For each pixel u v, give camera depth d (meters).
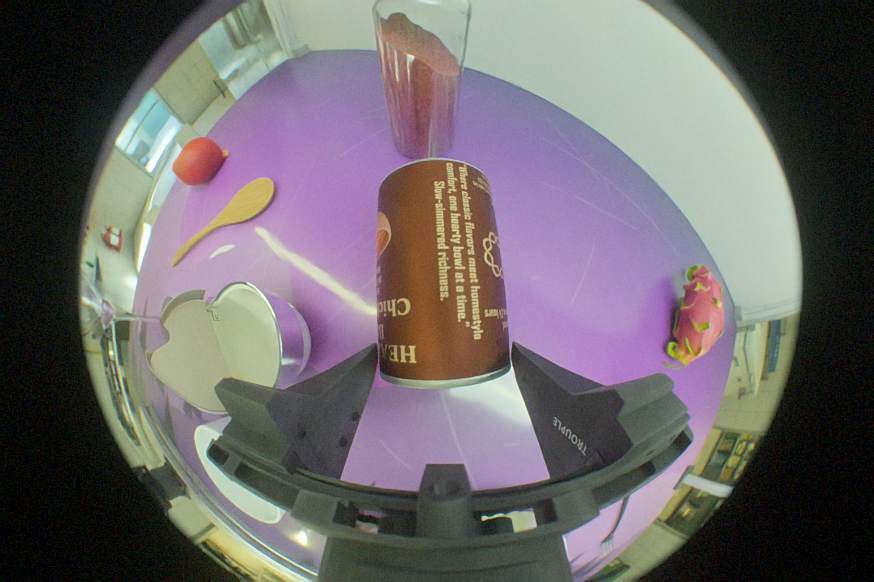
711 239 0.184
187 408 0.128
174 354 0.054
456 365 0.092
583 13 0.078
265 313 0.148
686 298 0.156
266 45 0.283
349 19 0.179
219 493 0.097
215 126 0.216
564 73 0.174
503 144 0.205
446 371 0.091
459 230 0.105
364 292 0.171
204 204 0.183
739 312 0.167
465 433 0.153
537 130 0.213
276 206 0.183
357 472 0.140
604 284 0.181
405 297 0.101
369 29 0.201
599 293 0.179
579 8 0.074
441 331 0.095
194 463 0.103
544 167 0.202
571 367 0.165
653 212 0.203
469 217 0.108
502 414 0.157
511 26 0.143
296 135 0.202
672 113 0.112
